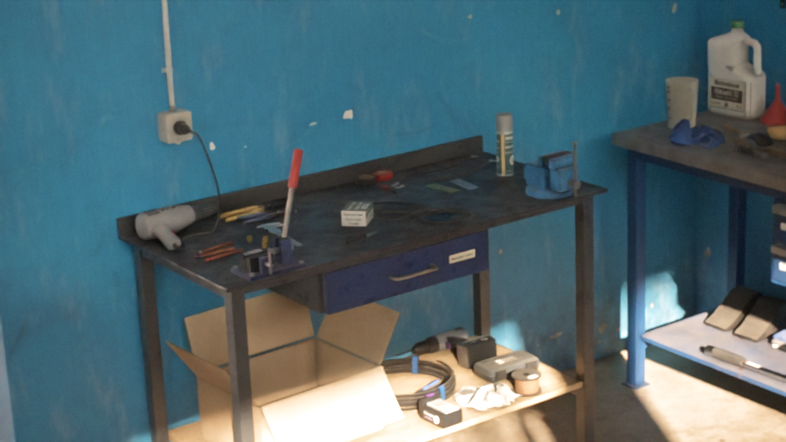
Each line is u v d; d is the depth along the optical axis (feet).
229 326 14.245
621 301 19.627
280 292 15.358
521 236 18.478
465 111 17.633
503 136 16.718
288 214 14.342
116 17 15.030
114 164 15.341
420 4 16.989
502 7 17.624
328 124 16.645
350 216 15.426
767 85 18.711
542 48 18.071
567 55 18.304
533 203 15.905
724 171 16.769
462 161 17.357
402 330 17.772
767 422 17.724
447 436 17.749
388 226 15.403
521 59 17.931
